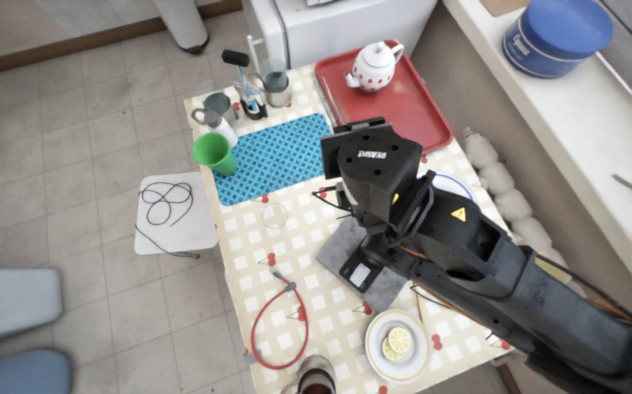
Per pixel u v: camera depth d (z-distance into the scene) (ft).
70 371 3.617
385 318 1.589
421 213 0.697
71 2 4.540
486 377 3.624
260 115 2.025
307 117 2.062
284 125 2.041
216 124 1.668
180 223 2.750
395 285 1.650
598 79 1.798
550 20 1.633
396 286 1.648
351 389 1.525
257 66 2.301
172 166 4.577
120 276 4.024
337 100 2.117
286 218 1.830
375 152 0.621
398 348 1.537
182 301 3.917
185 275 4.029
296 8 1.952
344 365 1.561
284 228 1.809
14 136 4.753
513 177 2.362
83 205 4.364
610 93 1.763
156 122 4.843
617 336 0.651
